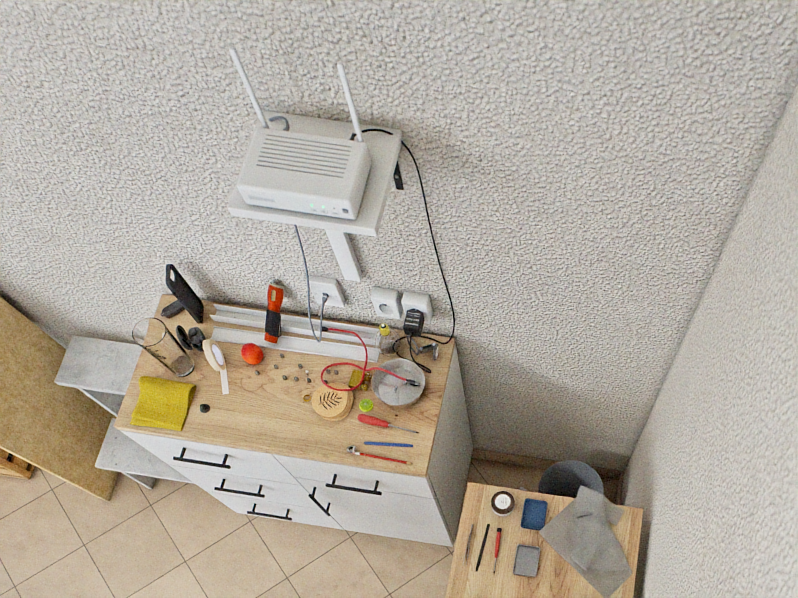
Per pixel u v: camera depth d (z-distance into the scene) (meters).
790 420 0.661
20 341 1.752
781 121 0.878
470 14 0.818
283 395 1.486
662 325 1.374
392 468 1.442
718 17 0.775
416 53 0.879
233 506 2.012
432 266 1.307
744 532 0.755
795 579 0.583
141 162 1.158
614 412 1.788
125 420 1.462
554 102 0.916
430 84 0.920
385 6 0.826
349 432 1.464
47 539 2.160
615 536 1.419
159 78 0.983
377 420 1.451
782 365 0.714
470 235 1.203
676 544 1.132
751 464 0.770
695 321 1.290
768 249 0.843
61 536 2.164
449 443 1.691
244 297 1.527
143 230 1.344
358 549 2.170
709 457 0.989
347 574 2.146
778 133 0.884
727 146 0.940
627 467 2.102
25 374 1.785
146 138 1.102
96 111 1.064
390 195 1.138
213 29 0.893
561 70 0.870
